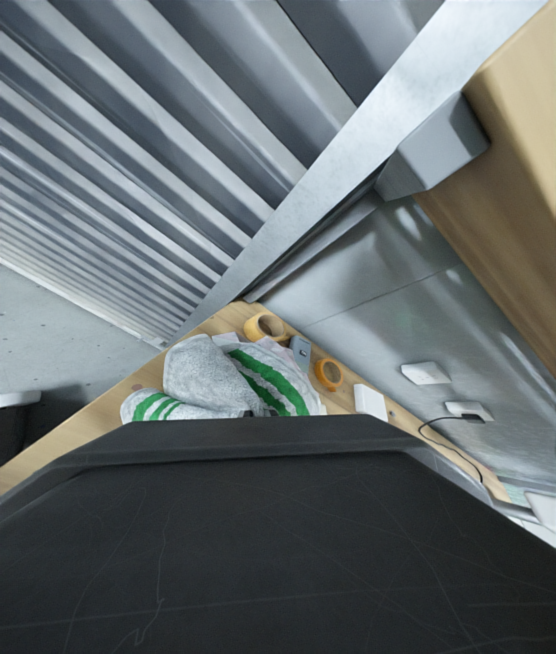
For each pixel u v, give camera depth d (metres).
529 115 0.059
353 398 0.519
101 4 0.188
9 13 0.215
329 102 0.190
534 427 0.544
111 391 0.225
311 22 0.162
